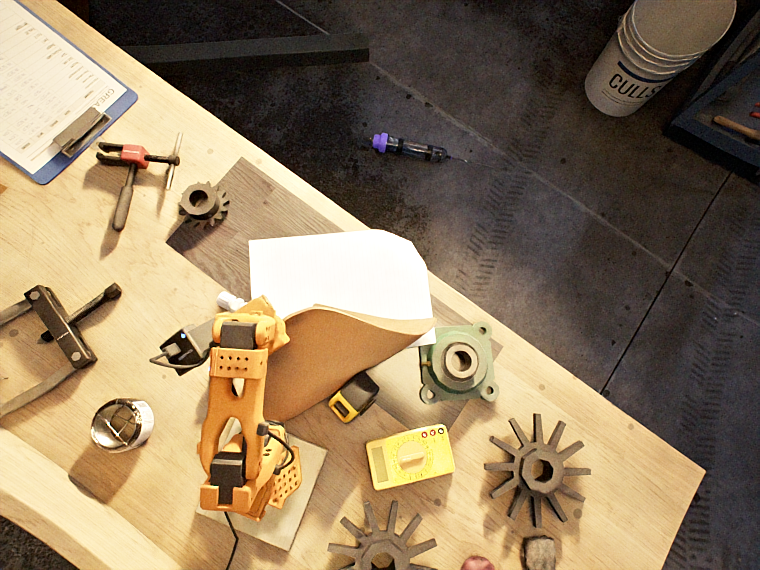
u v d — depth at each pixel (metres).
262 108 1.815
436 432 0.686
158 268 0.747
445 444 0.683
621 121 1.878
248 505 0.444
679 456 0.719
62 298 0.729
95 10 1.874
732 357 1.680
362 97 1.846
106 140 0.792
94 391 0.701
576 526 0.690
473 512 0.688
